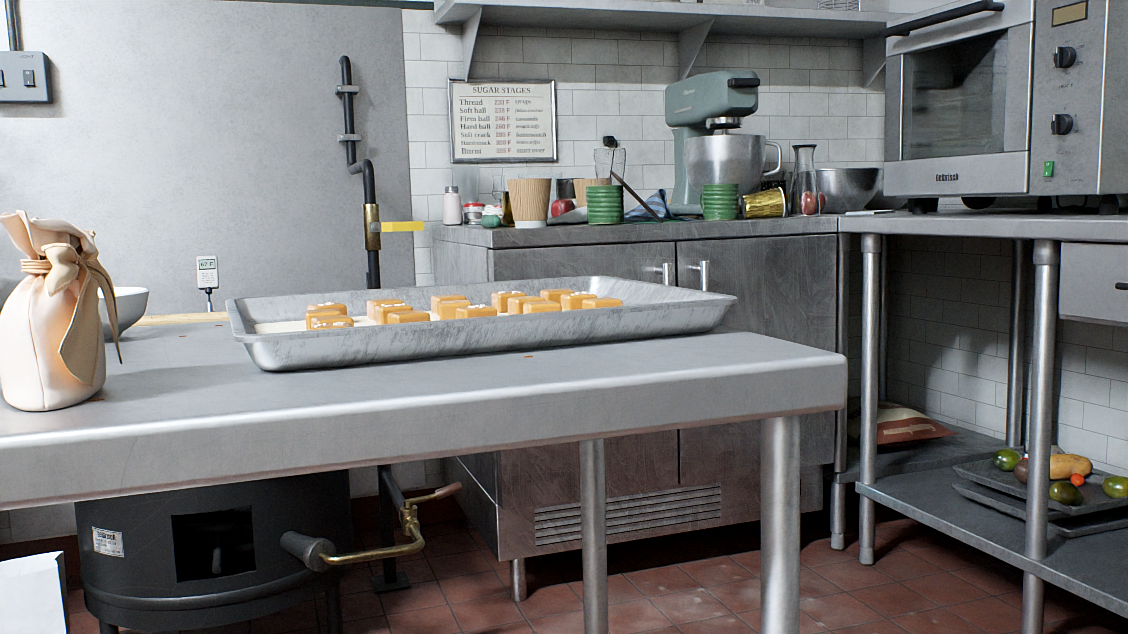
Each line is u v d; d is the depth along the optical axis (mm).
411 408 450
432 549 2501
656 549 2454
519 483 2036
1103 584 1660
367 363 548
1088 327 2378
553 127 2682
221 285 2434
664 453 2149
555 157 2691
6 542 2338
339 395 457
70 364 446
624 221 2249
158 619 1714
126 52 2296
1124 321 1531
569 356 553
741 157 2302
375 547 2528
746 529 2582
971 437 2673
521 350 580
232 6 2364
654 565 2347
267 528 1755
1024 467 2042
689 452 2171
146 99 2323
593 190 2049
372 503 2642
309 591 1836
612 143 2726
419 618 2085
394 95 2525
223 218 2416
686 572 2297
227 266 2433
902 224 2014
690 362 520
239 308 722
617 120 2754
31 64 2181
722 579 2248
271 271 2472
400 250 2580
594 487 883
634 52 2747
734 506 2289
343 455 441
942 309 2883
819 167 3007
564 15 2477
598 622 901
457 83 2578
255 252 2452
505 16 2467
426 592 2224
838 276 2309
